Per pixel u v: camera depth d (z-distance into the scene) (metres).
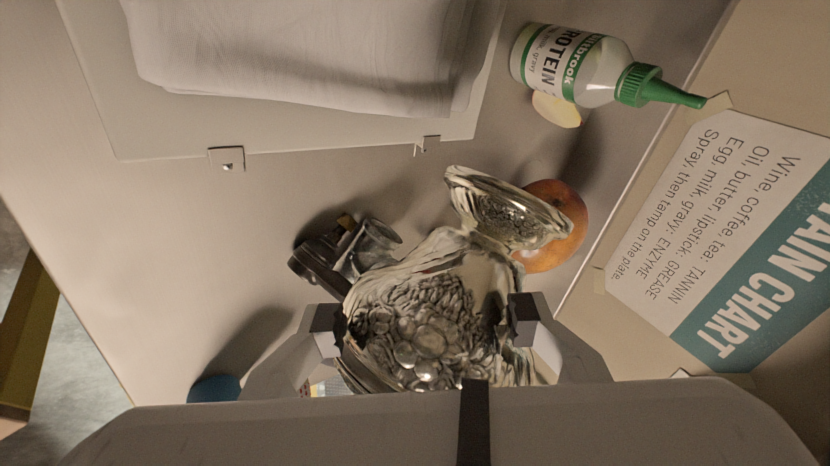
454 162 0.388
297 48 0.199
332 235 0.326
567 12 0.357
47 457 1.292
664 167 0.448
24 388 0.352
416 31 0.232
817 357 0.363
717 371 0.443
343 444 0.089
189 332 0.317
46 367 1.105
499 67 0.347
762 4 0.345
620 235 0.515
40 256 0.221
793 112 0.342
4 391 0.334
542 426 0.090
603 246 0.541
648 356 0.516
